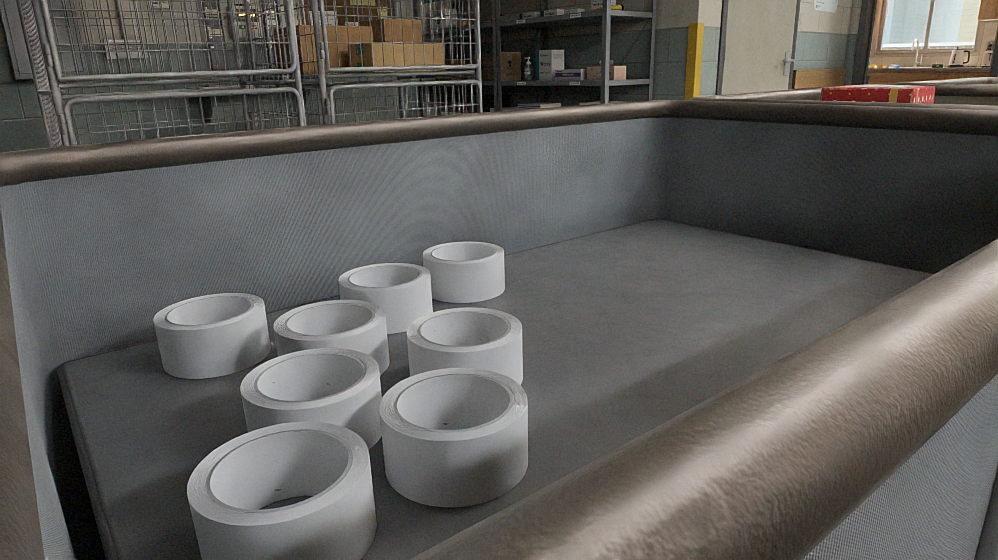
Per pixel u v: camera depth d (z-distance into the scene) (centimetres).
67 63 366.3
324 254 79.1
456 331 59.4
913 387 12.4
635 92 423.4
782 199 97.7
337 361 50.9
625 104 105.2
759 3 413.5
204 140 66.6
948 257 81.4
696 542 8.4
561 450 45.7
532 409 51.4
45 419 56.2
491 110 485.7
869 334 13.7
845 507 10.5
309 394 51.7
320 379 51.5
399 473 40.8
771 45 434.5
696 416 10.7
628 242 99.3
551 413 50.7
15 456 11.6
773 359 58.8
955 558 24.6
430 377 46.6
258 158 71.1
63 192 60.4
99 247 63.5
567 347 62.6
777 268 84.9
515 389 44.4
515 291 78.8
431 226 88.1
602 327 67.2
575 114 98.0
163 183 65.8
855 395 11.6
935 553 22.1
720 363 58.3
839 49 504.0
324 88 244.8
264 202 72.9
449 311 59.2
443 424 47.9
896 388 12.2
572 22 424.1
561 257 92.4
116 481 43.3
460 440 38.5
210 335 57.0
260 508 40.3
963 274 17.3
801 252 91.8
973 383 14.2
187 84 419.6
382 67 256.6
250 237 72.9
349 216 79.9
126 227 64.7
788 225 97.9
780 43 441.6
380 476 43.3
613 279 82.2
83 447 47.6
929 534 21.0
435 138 84.6
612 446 46.0
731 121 101.3
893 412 11.8
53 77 190.5
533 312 71.8
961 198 78.7
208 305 64.6
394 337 66.1
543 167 97.9
